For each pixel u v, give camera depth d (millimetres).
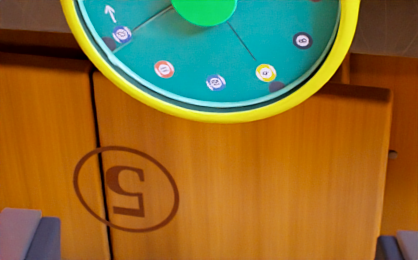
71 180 481
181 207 475
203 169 458
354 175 441
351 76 484
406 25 348
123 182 474
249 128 439
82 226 498
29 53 502
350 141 431
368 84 485
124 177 472
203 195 468
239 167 453
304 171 446
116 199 481
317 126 430
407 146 501
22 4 379
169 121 446
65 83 447
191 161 457
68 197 488
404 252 93
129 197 479
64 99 452
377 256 96
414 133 496
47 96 454
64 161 475
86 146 466
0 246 88
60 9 376
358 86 426
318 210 458
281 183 453
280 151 443
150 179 469
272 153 444
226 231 478
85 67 446
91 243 503
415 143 499
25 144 474
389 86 483
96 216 490
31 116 463
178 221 481
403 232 96
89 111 454
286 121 432
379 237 96
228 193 464
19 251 87
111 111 450
